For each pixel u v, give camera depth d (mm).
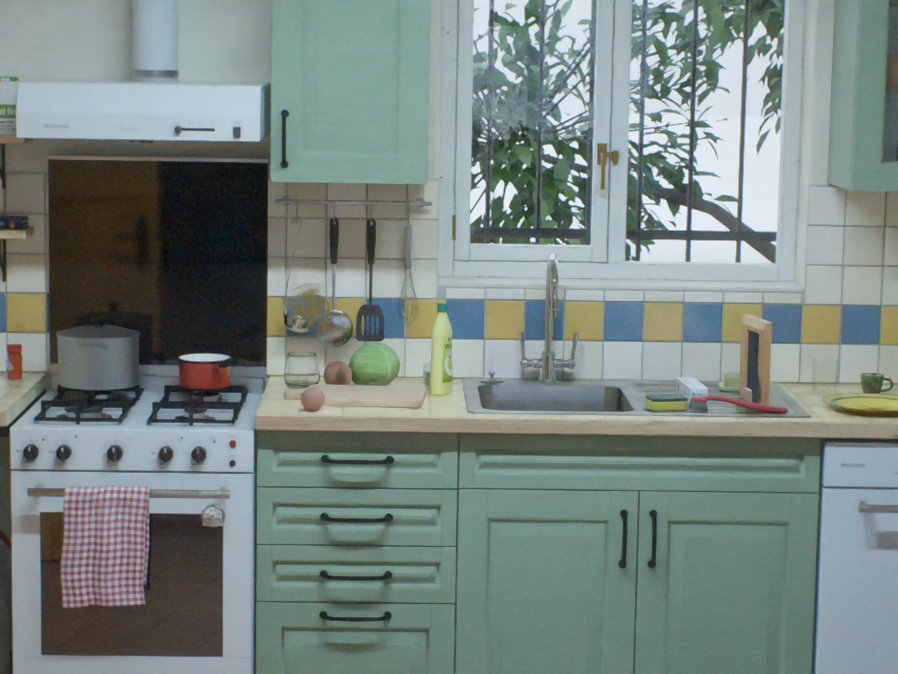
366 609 5420
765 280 6066
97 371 5623
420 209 5861
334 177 5525
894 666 5450
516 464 5381
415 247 5875
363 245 5871
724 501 5399
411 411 5396
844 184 5646
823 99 5851
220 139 5366
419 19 5474
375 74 5492
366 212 5864
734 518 5406
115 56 5802
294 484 5374
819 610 5428
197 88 5378
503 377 5927
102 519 5270
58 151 5833
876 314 5922
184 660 5397
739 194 6141
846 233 5890
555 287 5653
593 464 5383
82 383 5630
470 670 5446
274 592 5410
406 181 5529
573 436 5370
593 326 5913
